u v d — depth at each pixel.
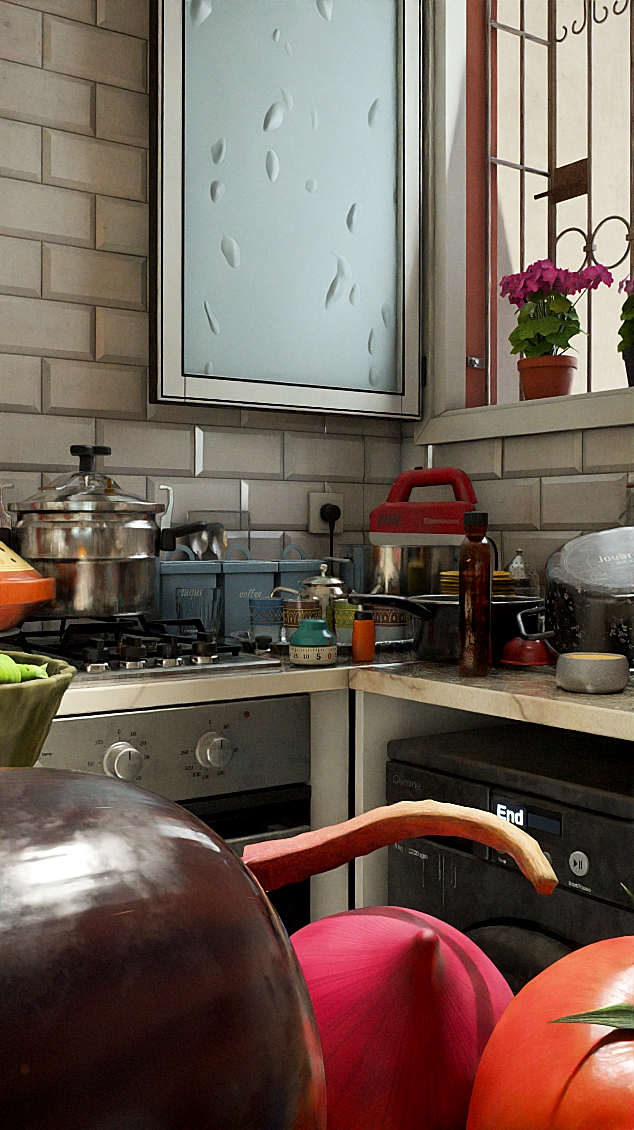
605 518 1.942
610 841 1.230
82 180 1.966
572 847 1.275
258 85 2.080
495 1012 0.240
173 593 1.940
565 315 2.200
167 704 1.387
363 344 2.223
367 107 2.217
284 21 2.108
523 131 2.421
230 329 2.059
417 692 1.423
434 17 2.275
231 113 2.050
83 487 1.749
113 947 0.095
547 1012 0.169
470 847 1.441
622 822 1.219
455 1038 0.230
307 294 2.149
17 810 0.106
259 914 0.110
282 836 1.425
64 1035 0.088
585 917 1.268
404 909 0.264
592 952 0.181
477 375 2.379
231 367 2.062
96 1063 0.088
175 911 0.102
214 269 2.038
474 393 2.375
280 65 2.105
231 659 1.586
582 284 2.159
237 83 2.056
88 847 0.103
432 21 2.272
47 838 0.102
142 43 2.028
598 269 2.144
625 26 3.239
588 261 2.387
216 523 2.127
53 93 1.931
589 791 1.257
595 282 2.195
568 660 1.295
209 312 2.034
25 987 0.088
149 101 1.979
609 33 3.199
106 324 1.998
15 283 1.900
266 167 2.093
